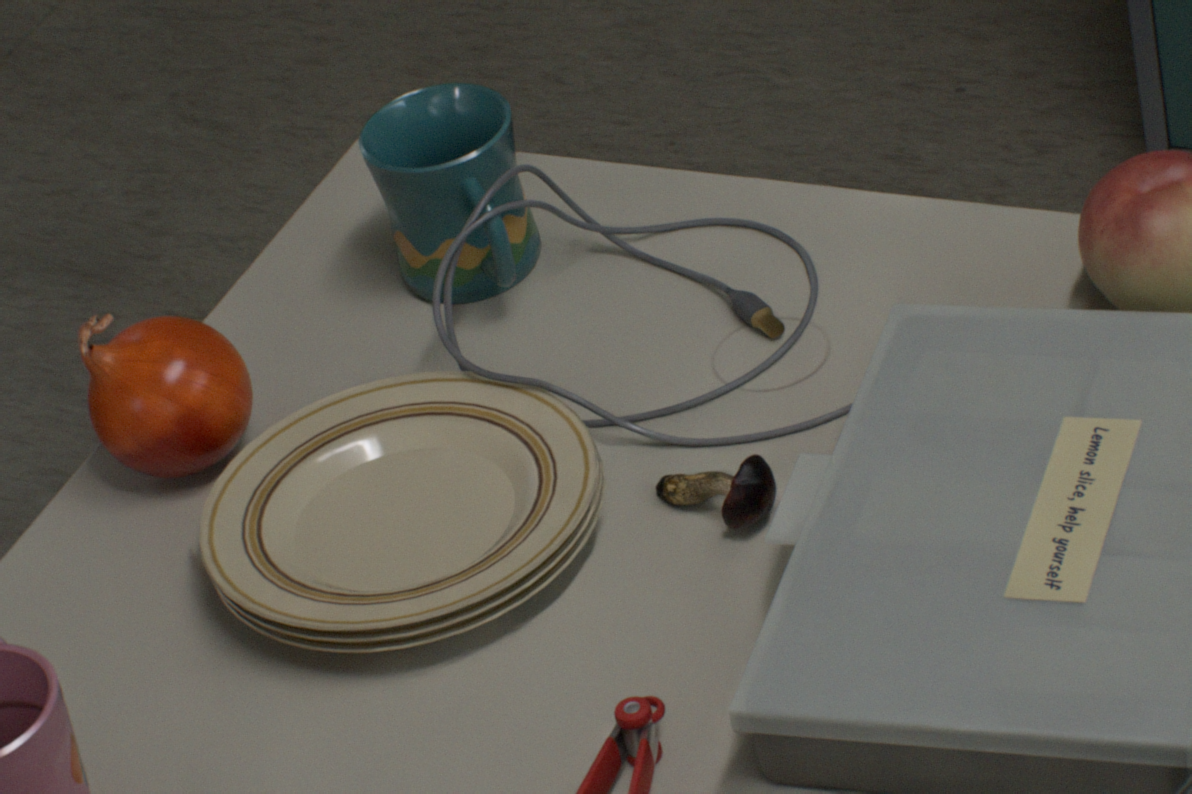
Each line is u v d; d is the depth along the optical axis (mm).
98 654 1638
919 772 1448
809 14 3365
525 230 1803
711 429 1682
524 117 3319
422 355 1776
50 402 3102
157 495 1726
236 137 3392
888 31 3313
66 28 3625
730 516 1600
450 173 1751
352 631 1575
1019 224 1764
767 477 1603
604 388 1724
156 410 1682
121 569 1686
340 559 1629
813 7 3373
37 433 3069
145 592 1668
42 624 1664
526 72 3382
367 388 1711
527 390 1685
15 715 1528
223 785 1550
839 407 1676
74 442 3047
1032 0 3307
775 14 3377
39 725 1462
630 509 1646
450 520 1637
